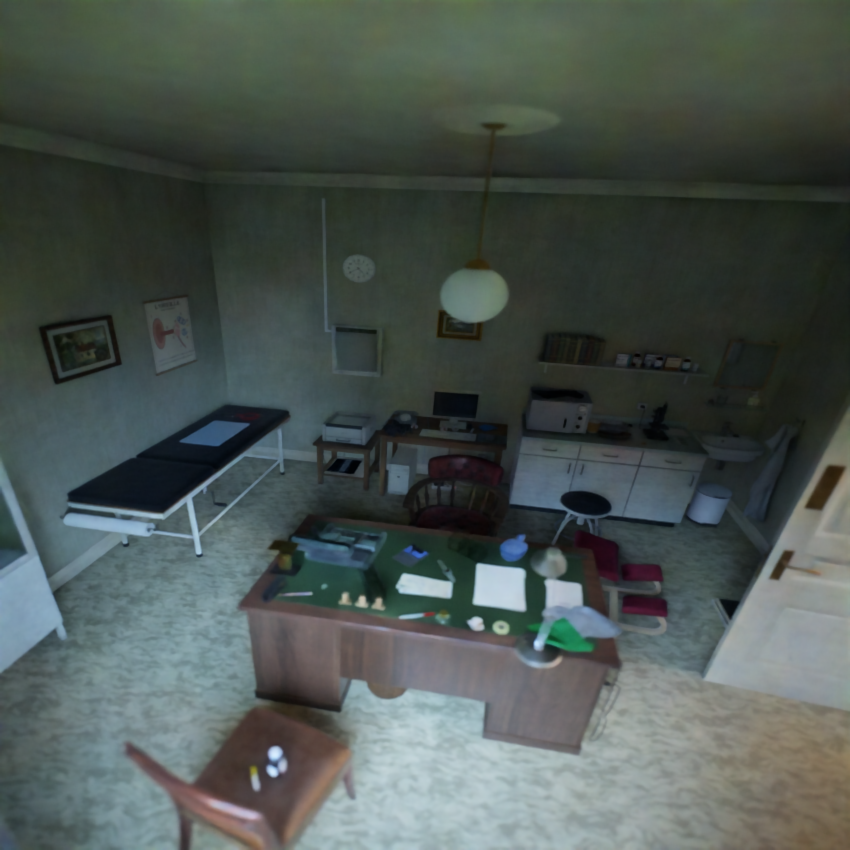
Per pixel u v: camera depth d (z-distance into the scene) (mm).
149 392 3702
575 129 1957
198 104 1829
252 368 4648
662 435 3909
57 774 2070
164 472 3302
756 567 3619
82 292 2989
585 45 1131
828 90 1363
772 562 2240
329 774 1741
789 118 1661
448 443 4004
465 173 3388
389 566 2413
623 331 3923
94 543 3391
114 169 3085
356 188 3777
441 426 4286
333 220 3913
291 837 1574
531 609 2168
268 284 4245
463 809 2002
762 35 1038
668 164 2668
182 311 3922
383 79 1442
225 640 2780
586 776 2145
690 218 3493
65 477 3072
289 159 3102
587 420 3856
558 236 3691
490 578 2353
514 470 4188
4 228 2481
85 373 3075
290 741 1832
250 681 2533
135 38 1212
